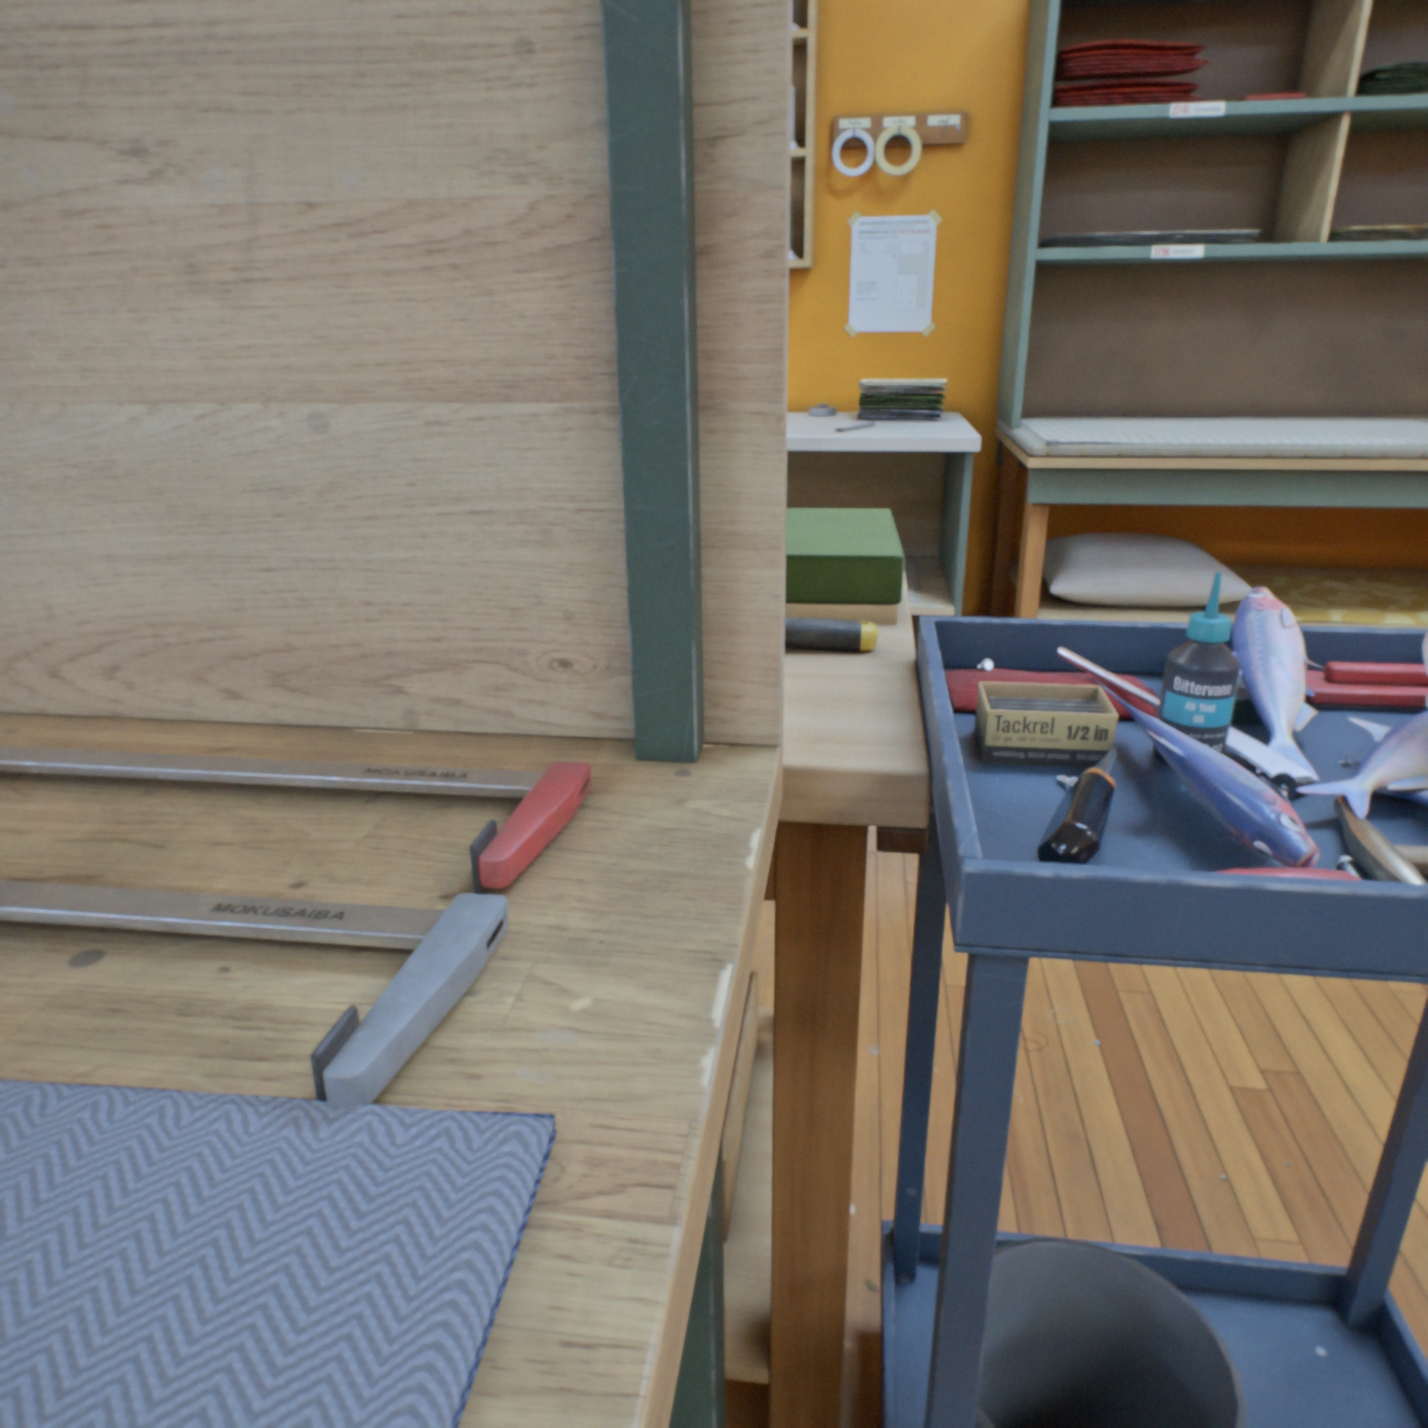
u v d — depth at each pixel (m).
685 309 0.544
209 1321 0.279
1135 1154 1.448
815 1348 0.970
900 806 0.709
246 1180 0.325
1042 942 0.507
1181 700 0.693
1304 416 2.694
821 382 2.843
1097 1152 1.452
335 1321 0.279
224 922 0.450
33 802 0.601
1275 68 2.435
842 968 0.811
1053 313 2.692
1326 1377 1.040
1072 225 2.612
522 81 0.543
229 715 0.712
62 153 0.589
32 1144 0.340
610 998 0.422
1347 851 0.599
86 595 0.693
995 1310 0.887
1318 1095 1.552
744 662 0.646
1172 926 0.494
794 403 2.873
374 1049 0.359
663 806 0.586
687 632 0.610
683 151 0.517
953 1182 0.586
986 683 0.759
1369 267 2.557
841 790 0.711
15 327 0.631
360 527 0.648
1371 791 0.629
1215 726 0.692
